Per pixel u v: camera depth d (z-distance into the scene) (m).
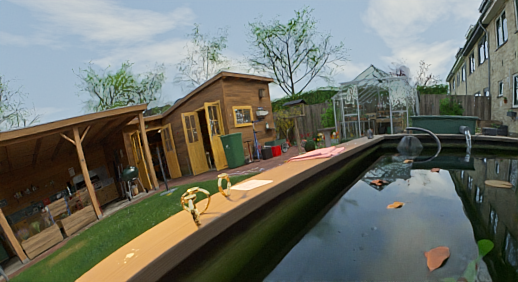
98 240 1.618
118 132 4.278
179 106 5.337
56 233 2.028
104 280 0.170
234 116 5.657
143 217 2.194
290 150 8.052
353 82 5.741
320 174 0.817
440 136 1.686
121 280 0.172
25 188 2.013
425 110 8.918
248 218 0.464
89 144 3.801
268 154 6.214
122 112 3.187
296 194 0.662
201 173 6.041
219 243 0.383
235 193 0.454
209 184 3.544
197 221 0.280
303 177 0.599
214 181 3.858
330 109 8.916
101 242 1.643
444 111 8.334
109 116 2.925
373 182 0.743
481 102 8.291
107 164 5.018
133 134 4.538
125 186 5.117
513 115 5.911
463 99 8.390
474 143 1.703
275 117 10.041
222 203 0.394
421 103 8.805
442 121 1.815
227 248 0.404
